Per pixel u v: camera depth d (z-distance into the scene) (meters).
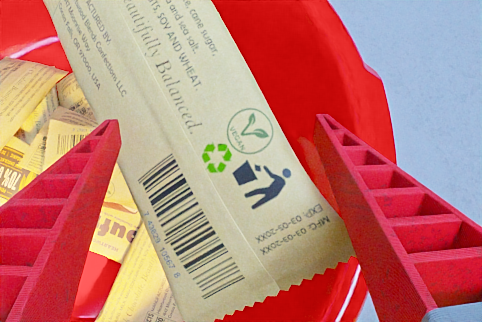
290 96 0.302
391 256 0.070
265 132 0.112
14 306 0.057
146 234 0.304
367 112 0.228
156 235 0.124
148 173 0.124
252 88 0.115
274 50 0.298
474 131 0.396
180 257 0.121
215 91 0.116
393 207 0.087
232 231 0.114
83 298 0.308
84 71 0.137
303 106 0.288
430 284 0.070
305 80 0.278
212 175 0.115
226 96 0.115
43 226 0.085
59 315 0.070
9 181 0.284
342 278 0.204
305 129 0.290
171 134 0.119
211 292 0.120
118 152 0.123
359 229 0.088
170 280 0.124
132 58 0.124
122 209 0.311
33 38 0.358
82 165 0.103
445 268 0.068
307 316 0.211
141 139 0.125
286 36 0.279
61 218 0.078
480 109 0.405
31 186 0.089
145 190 0.126
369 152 0.104
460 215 0.077
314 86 0.269
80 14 0.134
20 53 0.357
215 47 0.116
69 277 0.077
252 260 0.114
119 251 0.302
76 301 0.307
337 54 0.240
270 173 0.110
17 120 0.283
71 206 0.082
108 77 0.130
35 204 0.083
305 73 0.275
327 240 0.108
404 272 0.065
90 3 0.131
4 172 0.285
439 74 0.410
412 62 0.410
